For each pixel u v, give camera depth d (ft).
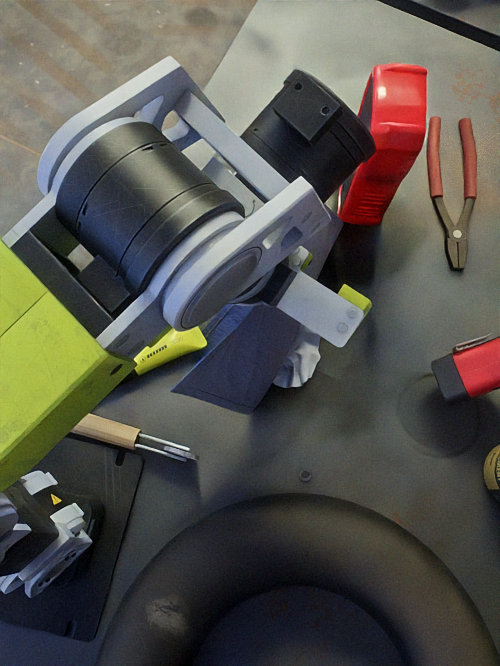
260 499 1.850
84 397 0.740
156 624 1.665
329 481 2.046
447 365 1.957
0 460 0.685
